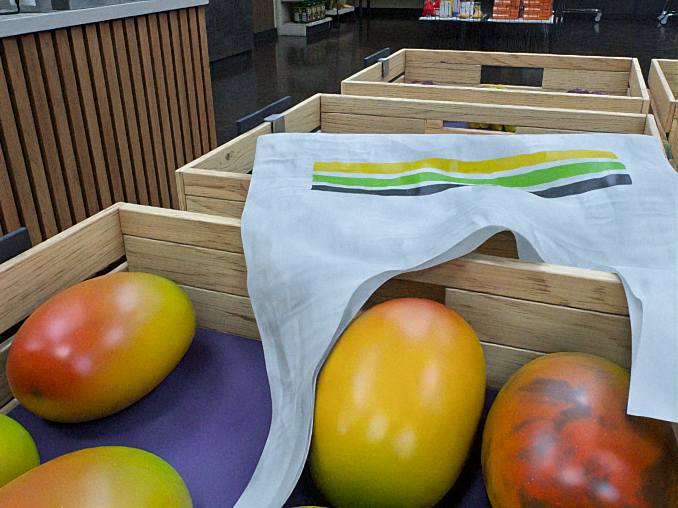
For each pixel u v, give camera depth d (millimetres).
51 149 1819
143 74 2163
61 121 1840
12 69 1654
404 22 9692
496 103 779
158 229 434
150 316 360
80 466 244
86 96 1919
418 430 276
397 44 7542
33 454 293
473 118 711
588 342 353
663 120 740
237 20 6286
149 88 2195
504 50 7014
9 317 366
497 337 373
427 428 278
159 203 2368
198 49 2439
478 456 337
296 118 706
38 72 1736
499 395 305
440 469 277
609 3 9703
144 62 2150
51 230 1863
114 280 372
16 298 369
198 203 516
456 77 1076
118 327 342
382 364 295
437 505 308
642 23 9246
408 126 740
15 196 1739
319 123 773
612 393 271
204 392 389
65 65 1823
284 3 8415
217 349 431
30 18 1663
